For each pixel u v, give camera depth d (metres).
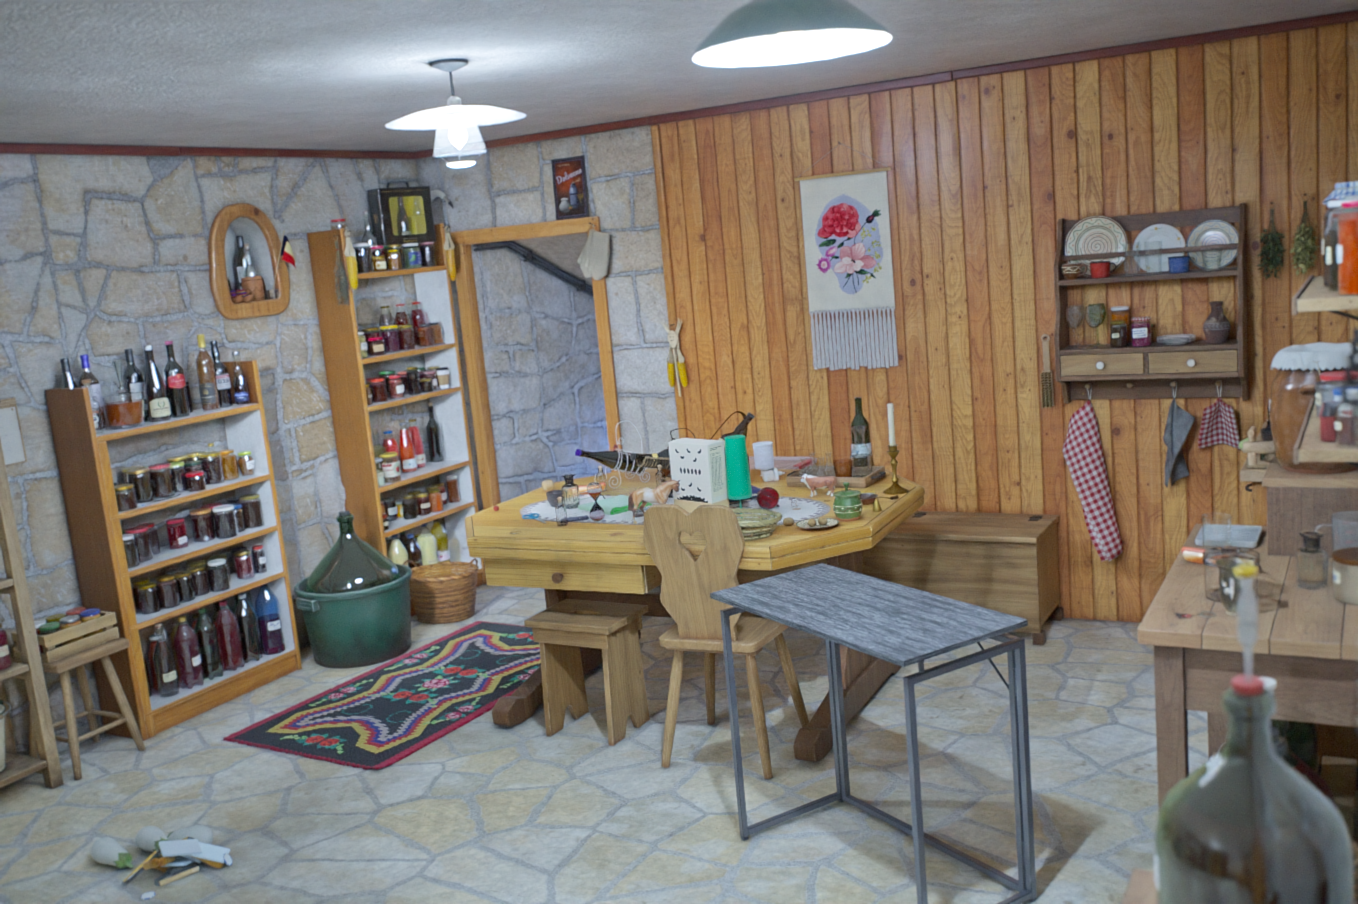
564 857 3.606
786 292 5.636
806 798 3.838
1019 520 5.181
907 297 5.365
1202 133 4.686
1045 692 4.498
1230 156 4.655
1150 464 5.003
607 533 4.262
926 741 4.172
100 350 4.949
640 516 4.458
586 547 4.168
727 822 3.728
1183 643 2.677
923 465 5.472
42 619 4.741
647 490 4.315
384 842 3.802
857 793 3.839
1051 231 5.021
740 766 3.568
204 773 4.467
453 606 6.010
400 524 6.190
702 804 3.862
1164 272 4.783
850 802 3.741
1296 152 4.547
